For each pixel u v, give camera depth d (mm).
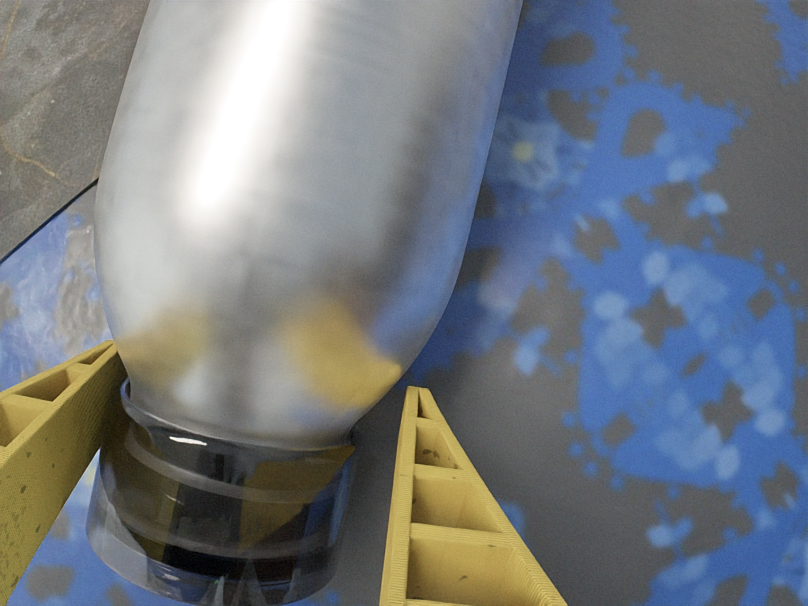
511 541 72
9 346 138
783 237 134
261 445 87
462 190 90
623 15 144
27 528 76
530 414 131
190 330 77
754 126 138
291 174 73
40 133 145
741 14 143
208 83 73
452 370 133
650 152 138
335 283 77
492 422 131
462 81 83
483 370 133
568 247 136
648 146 139
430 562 73
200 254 73
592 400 131
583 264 135
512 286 135
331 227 75
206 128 73
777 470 126
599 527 126
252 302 75
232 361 78
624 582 124
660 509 126
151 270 76
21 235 141
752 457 127
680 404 130
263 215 73
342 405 90
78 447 90
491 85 91
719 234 135
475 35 84
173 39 76
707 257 134
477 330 134
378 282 80
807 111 138
